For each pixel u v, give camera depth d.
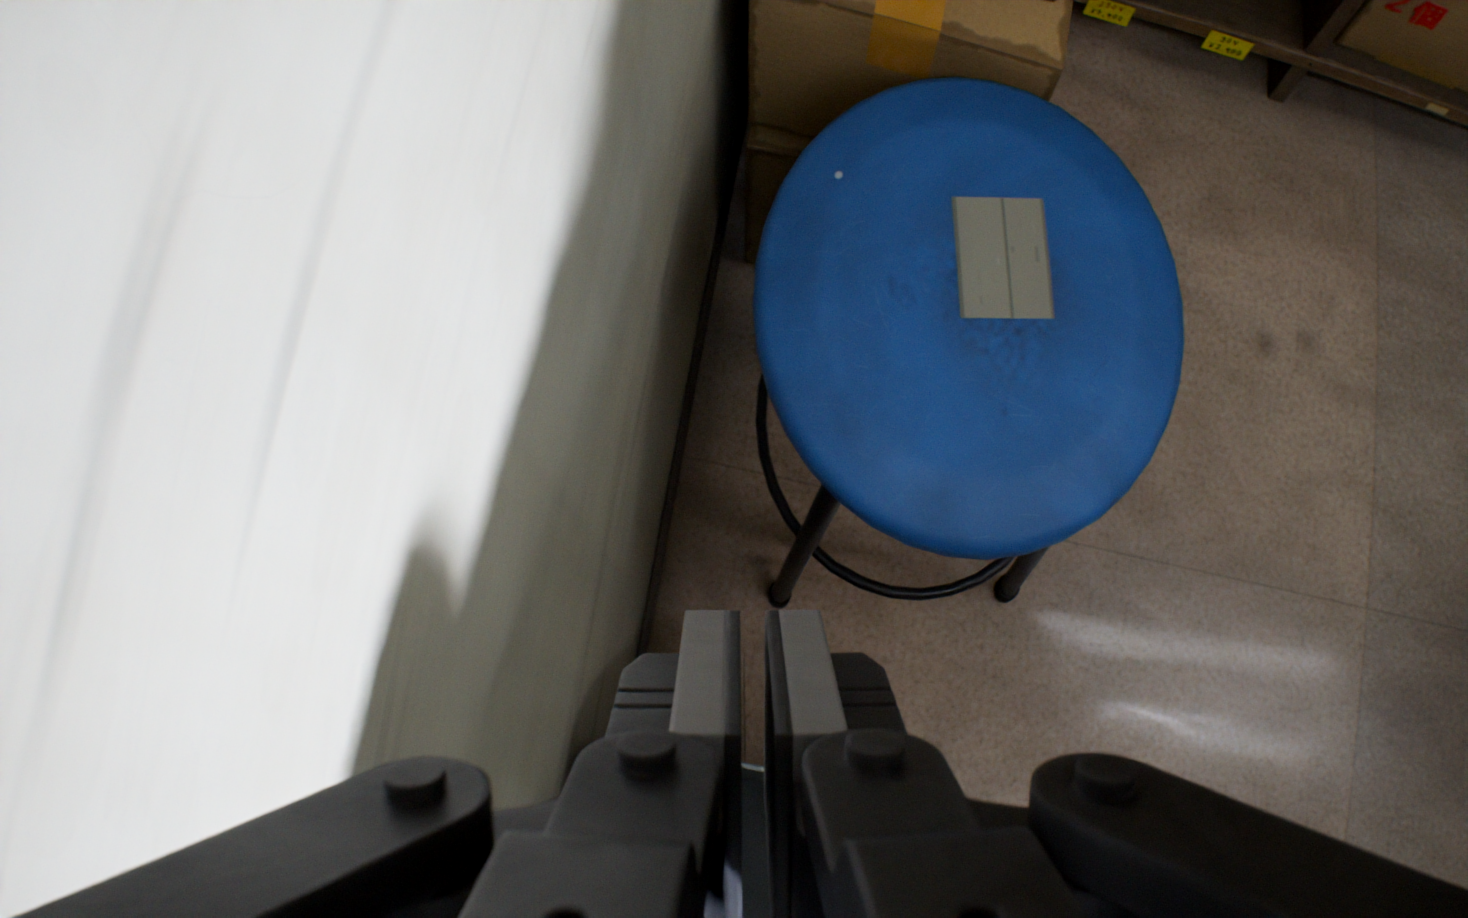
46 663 0.149
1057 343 0.659
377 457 0.282
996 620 1.074
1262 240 1.153
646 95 0.578
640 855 0.061
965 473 0.644
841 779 0.082
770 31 0.783
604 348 0.589
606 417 0.632
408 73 0.255
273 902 0.064
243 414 0.204
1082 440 0.647
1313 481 1.098
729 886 0.095
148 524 0.174
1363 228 1.157
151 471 0.173
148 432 0.170
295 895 0.065
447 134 0.291
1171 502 1.096
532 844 0.062
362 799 0.077
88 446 0.153
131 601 0.172
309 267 0.222
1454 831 1.021
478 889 0.057
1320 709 1.050
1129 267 0.669
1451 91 1.085
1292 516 1.091
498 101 0.330
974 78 0.764
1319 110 1.187
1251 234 1.155
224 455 0.199
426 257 0.293
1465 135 1.183
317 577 0.254
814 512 0.786
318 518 0.249
